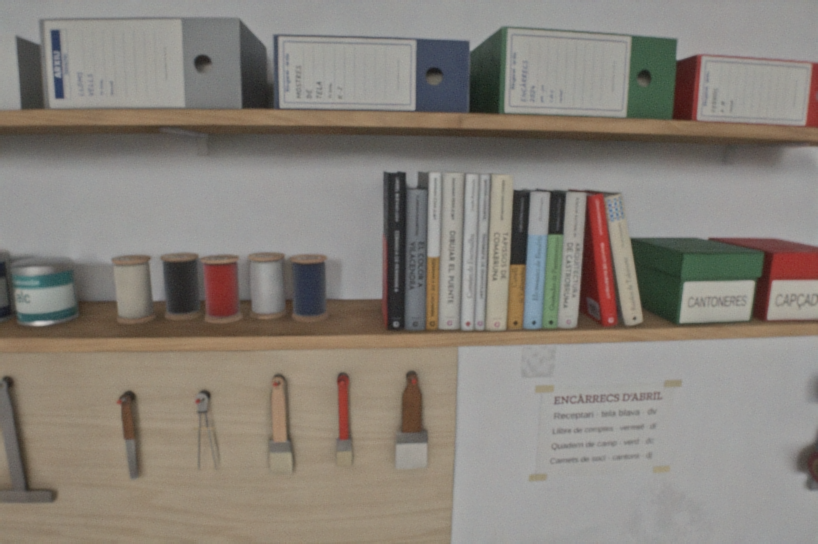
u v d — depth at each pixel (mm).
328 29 925
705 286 855
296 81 728
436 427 1060
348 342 797
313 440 1041
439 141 981
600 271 828
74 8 877
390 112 739
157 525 1045
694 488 1184
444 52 740
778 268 860
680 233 1061
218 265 831
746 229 1074
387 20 932
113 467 1013
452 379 1044
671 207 1049
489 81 803
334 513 1076
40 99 754
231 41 706
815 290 878
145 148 934
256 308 874
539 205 799
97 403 986
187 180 951
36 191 929
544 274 825
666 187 1040
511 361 1079
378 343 802
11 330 783
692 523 1203
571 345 1085
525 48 745
